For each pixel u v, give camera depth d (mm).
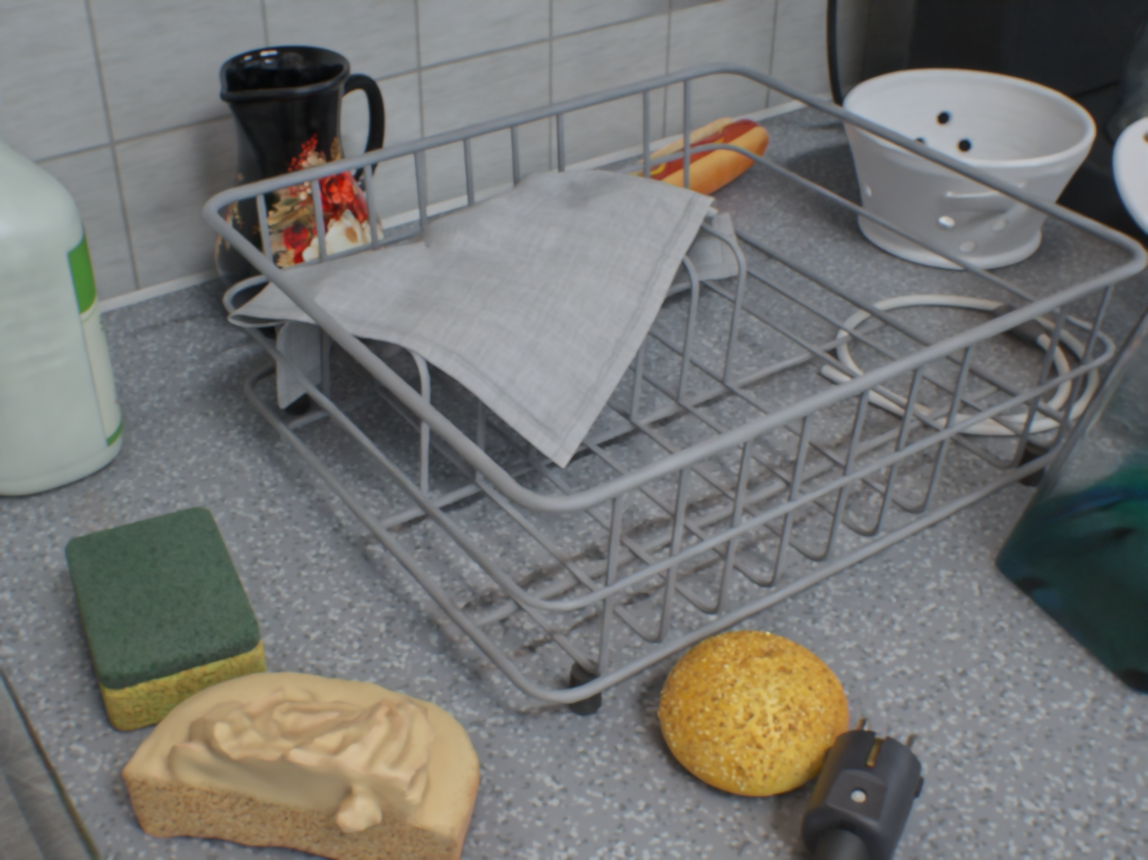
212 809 510
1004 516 677
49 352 657
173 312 841
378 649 605
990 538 664
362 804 482
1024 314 590
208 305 848
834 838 491
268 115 741
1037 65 962
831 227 929
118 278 842
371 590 636
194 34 796
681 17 992
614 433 701
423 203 755
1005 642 606
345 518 679
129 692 553
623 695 582
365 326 632
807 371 784
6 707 571
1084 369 647
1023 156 928
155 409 756
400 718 499
